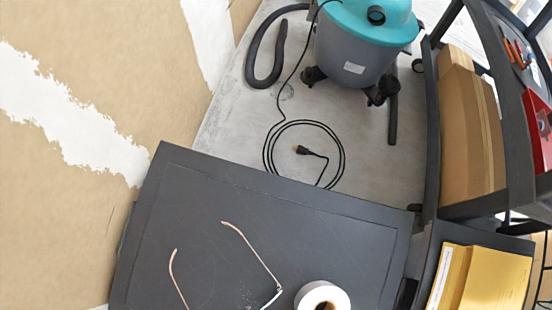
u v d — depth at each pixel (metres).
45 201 0.242
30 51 0.163
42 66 0.191
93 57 0.277
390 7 0.467
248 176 0.419
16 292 0.164
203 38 0.614
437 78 0.730
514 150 0.280
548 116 0.243
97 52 0.281
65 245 0.289
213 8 0.599
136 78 0.401
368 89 0.783
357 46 0.581
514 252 0.336
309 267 0.362
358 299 0.340
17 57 0.147
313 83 0.826
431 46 0.758
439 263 0.350
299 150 0.751
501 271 0.301
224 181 0.410
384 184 0.739
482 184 0.445
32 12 0.141
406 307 0.349
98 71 0.298
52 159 0.248
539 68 0.379
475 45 1.014
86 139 0.314
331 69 0.737
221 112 0.822
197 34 0.573
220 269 0.361
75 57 0.242
